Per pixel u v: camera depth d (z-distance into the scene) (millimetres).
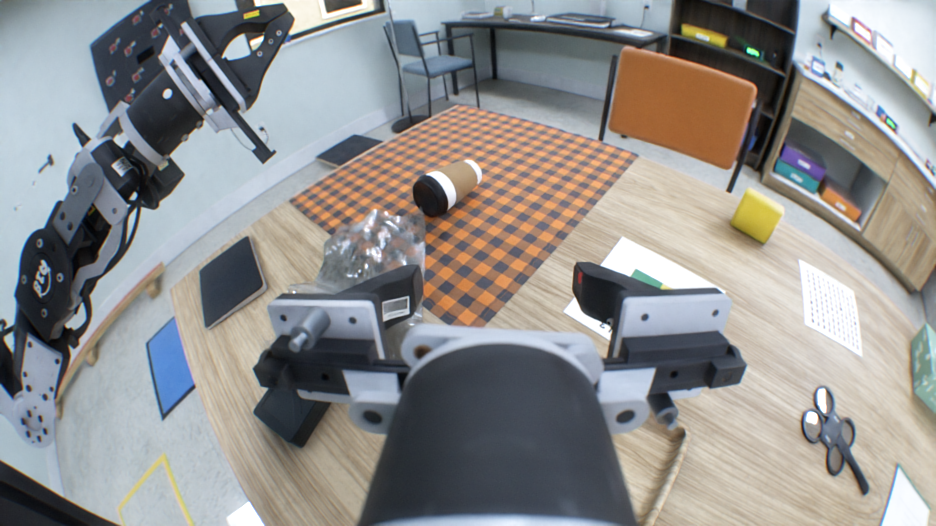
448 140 660
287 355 104
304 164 2257
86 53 546
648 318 99
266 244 487
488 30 2942
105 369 1108
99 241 156
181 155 1496
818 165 1330
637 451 242
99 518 52
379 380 97
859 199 1267
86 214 120
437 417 56
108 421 892
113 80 836
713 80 717
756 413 246
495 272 404
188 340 364
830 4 658
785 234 408
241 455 262
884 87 675
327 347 103
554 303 366
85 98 720
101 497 575
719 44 1501
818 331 286
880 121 769
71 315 130
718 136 799
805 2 889
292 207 552
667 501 213
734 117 735
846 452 171
